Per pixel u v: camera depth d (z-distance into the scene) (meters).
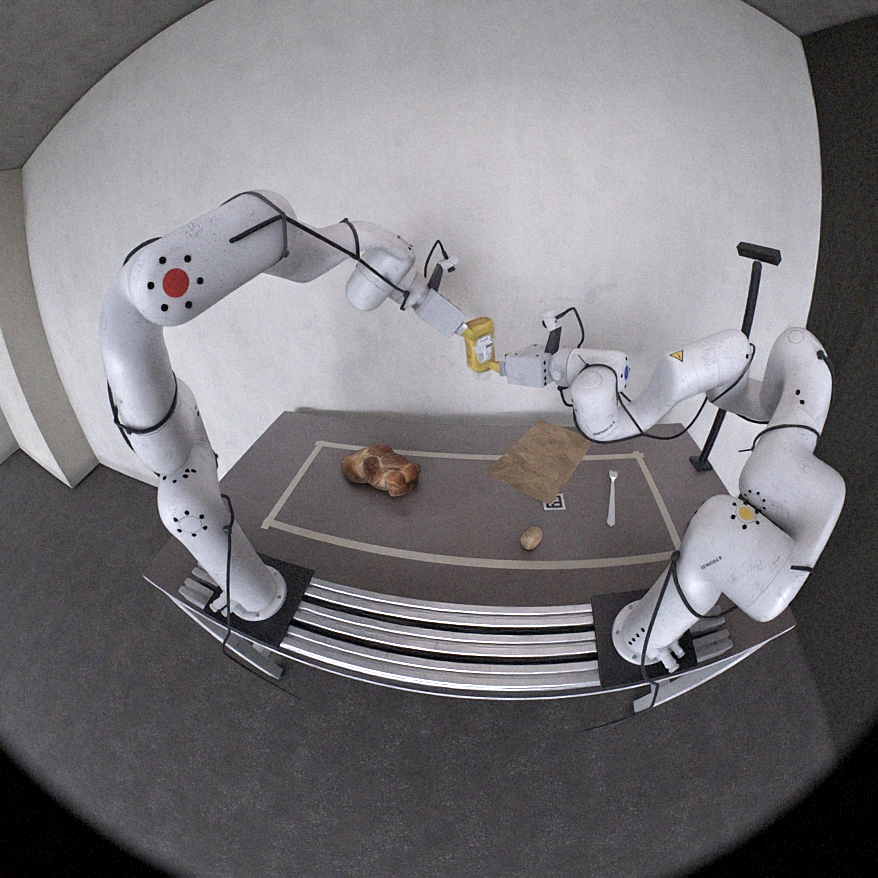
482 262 0.947
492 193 0.867
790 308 0.827
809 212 0.658
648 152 0.747
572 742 0.502
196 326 1.139
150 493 1.636
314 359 1.132
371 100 0.786
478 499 0.747
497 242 0.920
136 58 0.676
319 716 0.653
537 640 0.379
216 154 0.871
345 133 0.832
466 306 1.004
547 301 0.970
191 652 0.773
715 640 0.267
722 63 0.539
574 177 0.817
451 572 0.564
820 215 0.642
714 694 0.444
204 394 1.270
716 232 0.797
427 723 0.657
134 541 1.244
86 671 0.411
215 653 0.808
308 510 0.723
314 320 1.074
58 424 1.431
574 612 0.414
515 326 1.012
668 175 0.762
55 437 1.383
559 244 0.900
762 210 0.722
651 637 0.280
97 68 0.602
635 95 0.680
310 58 0.732
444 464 0.875
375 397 1.164
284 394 1.207
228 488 0.773
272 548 0.607
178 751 0.318
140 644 0.701
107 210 0.968
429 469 0.859
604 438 0.498
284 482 0.812
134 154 0.866
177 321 0.248
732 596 0.182
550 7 0.598
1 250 0.856
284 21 0.669
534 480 0.785
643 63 0.626
